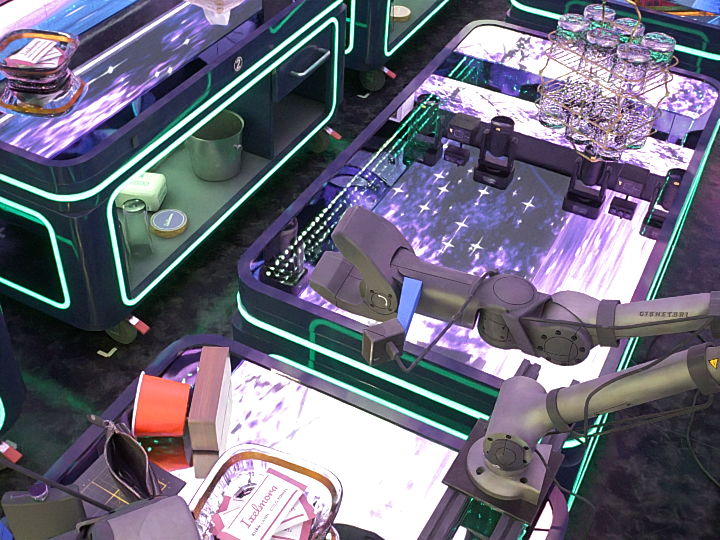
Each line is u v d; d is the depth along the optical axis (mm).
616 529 1935
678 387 1031
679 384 1027
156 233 2347
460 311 1032
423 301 1074
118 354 2250
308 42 2541
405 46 3539
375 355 988
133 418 1260
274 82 2457
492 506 1216
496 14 3789
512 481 1218
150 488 1180
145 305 2385
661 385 1039
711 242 2694
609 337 1020
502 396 1199
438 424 1542
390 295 1073
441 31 3649
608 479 2032
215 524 1171
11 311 2346
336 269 1138
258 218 2684
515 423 1149
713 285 2548
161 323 2338
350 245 1055
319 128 2796
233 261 2533
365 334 983
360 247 1053
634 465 2064
